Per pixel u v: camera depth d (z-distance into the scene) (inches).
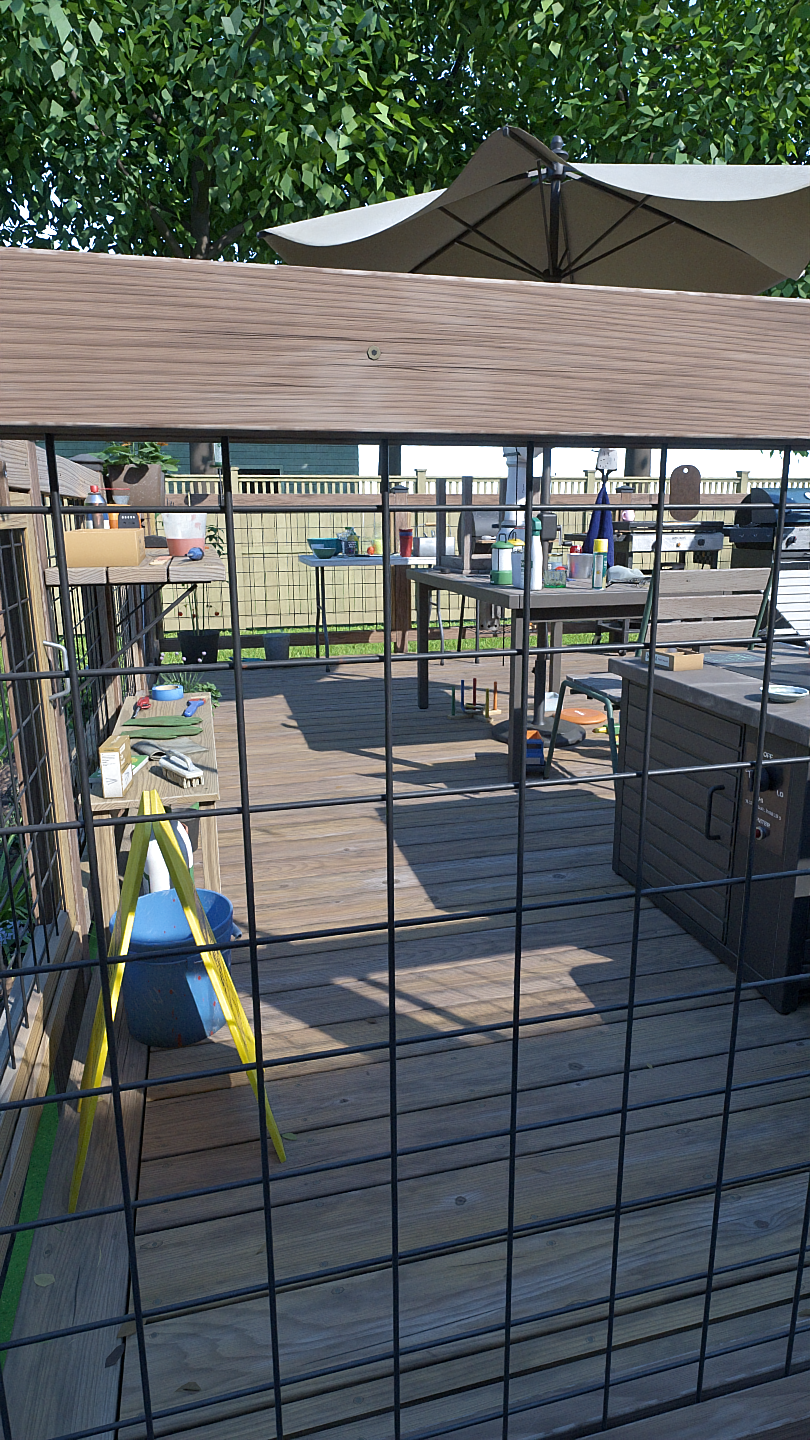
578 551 163.21
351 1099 58.52
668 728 81.19
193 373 18.30
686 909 80.12
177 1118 56.80
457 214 134.89
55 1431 37.54
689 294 20.70
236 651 21.34
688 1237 47.27
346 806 116.91
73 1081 60.56
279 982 73.17
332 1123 56.24
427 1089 59.47
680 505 23.75
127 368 17.96
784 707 66.91
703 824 76.43
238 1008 57.23
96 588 109.78
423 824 109.95
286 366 18.74
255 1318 42.69
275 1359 26.68
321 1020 67.60
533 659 232.52
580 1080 60.61
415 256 143.04
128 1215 24.20
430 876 94.24
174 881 47.86
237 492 393.99
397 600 241.95
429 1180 51.37
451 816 112.79
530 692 190.40
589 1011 26.91
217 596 404.11
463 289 19.32
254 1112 57.32
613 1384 31.08
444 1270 45.31
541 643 148.70
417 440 21.71
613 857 94.43
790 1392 32.49
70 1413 38.27
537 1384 39.38
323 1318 42.67
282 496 227.48
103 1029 48.75
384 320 19.04
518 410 20.28
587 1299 43.60
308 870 96.02
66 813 68.28
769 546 241.70
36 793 67.32
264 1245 46.84
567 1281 44.62
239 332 18.35
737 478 457.53
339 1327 42.20
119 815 118.51
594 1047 64.04
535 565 120.49
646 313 20.53
